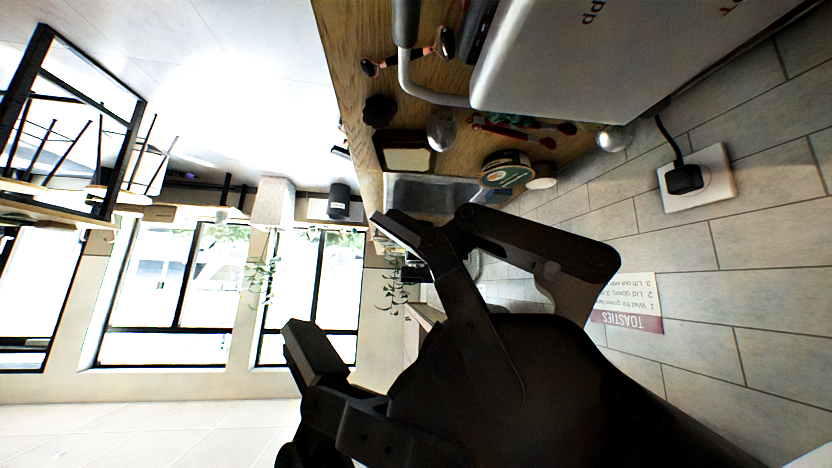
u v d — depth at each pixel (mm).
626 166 487
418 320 1600
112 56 1385
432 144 455
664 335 403
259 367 2963
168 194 3096
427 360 83
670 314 397
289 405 2677
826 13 269
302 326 123
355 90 426
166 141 2236
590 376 64
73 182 3105
